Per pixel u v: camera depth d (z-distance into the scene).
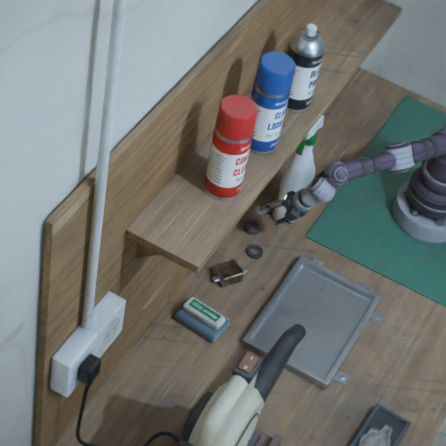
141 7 1.631
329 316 2.465
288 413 2.284
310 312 2.464
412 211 2.648
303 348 2.395
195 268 1.928
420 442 2.284
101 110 1.672
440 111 2.996
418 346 2.452
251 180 2.081
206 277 2.492
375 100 2.992
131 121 1.803
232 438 1.959
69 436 2.172
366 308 2.496
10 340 1.758
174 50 1.832
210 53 1.970
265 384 2.157
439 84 3.502
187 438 2.028
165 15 1.728
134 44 1.671
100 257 1.904
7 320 1.710
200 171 2.077
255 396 2.014
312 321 2.448
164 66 1.824
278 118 2.076
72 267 1.804
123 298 2.125
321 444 2.246
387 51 3.519
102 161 1.667
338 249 2.603
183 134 2.006
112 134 1.755
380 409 2.301
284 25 2.272
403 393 2.361
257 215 2.643
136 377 2.287
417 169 2.654
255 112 1.918
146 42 1.709
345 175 2.357
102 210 1.746
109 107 1.593
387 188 2.765
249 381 1.944
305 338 2.414
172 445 2.101
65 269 1.779
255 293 2.483
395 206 2.686
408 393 2.363
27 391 1.934
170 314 2.408
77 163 1.681
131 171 1.850
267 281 2.511
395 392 2.360
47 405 2.004
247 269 2.526
